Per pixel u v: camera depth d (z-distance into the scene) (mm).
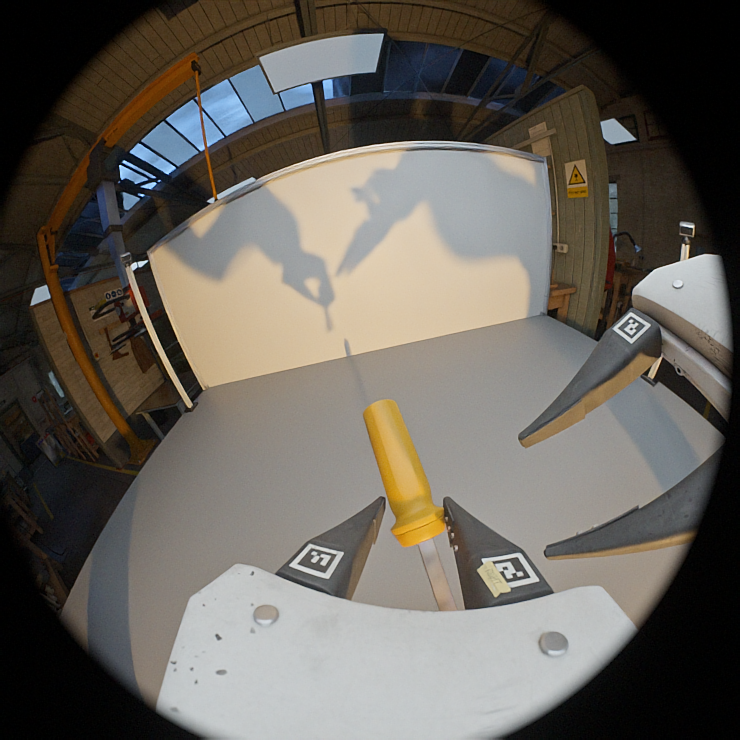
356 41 657
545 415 71
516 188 522
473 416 426
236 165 2944
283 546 270
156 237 3751
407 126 2865
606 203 544
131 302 939
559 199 902
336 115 2421
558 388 388
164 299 681
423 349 753
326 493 357
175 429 637
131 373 2114
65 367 998
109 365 1716
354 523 81
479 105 1923
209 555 245
